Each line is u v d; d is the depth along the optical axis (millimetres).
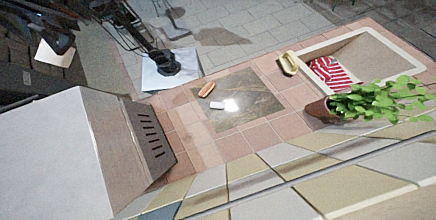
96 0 297
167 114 518
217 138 468
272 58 535
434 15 1421
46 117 246
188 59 763
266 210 173
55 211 195
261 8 1728
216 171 388
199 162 452
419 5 1477
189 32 1690
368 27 512
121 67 1708
